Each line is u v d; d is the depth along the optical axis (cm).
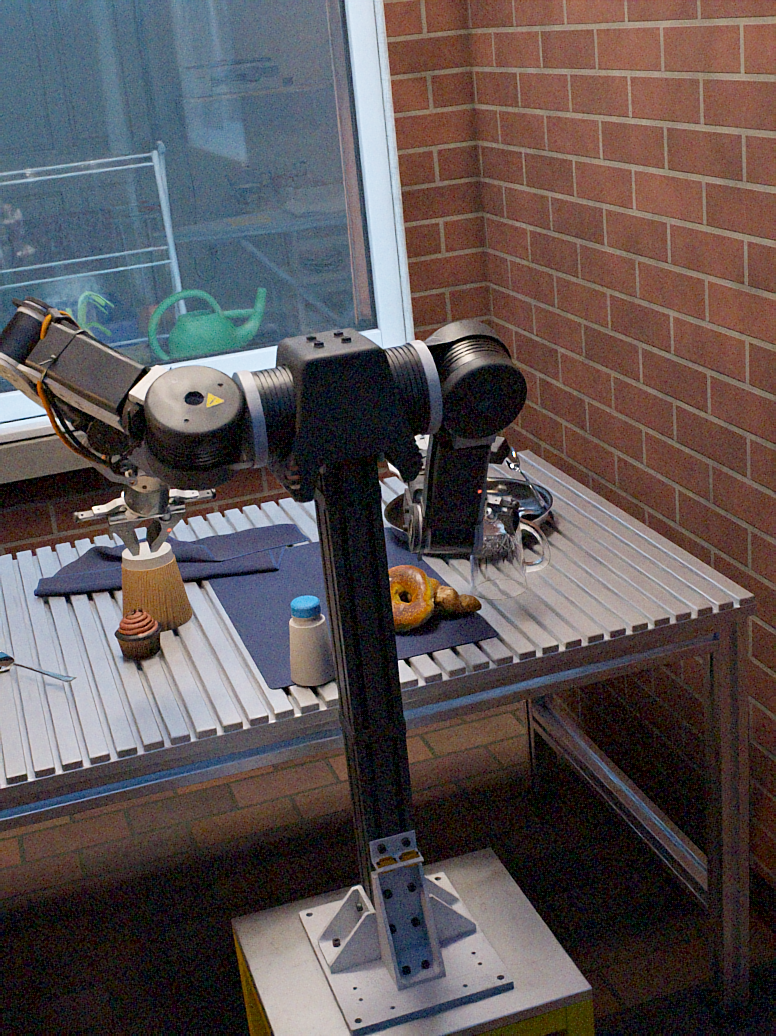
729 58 193.8
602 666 190.8
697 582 199.4
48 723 180.3
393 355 146.2
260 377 142.6
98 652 196.8
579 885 255.6
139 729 173.9
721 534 222.8
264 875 268.2
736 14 190.0
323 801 291.4
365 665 154.5
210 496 175.0
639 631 189.1
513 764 298.0
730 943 212.6
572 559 212.5
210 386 141.2
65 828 290.9
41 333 145.4
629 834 269.4
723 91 197.0
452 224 293.5
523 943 168.5
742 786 204.1
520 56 260.5
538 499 228.2
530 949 167.3
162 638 199.2
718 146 201.1
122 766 170.2
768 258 194.5
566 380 269.6
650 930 241.2
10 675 192.6
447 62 283.1
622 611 192.7
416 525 162.4
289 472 142.7
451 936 169.2
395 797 160.8
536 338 279.7
